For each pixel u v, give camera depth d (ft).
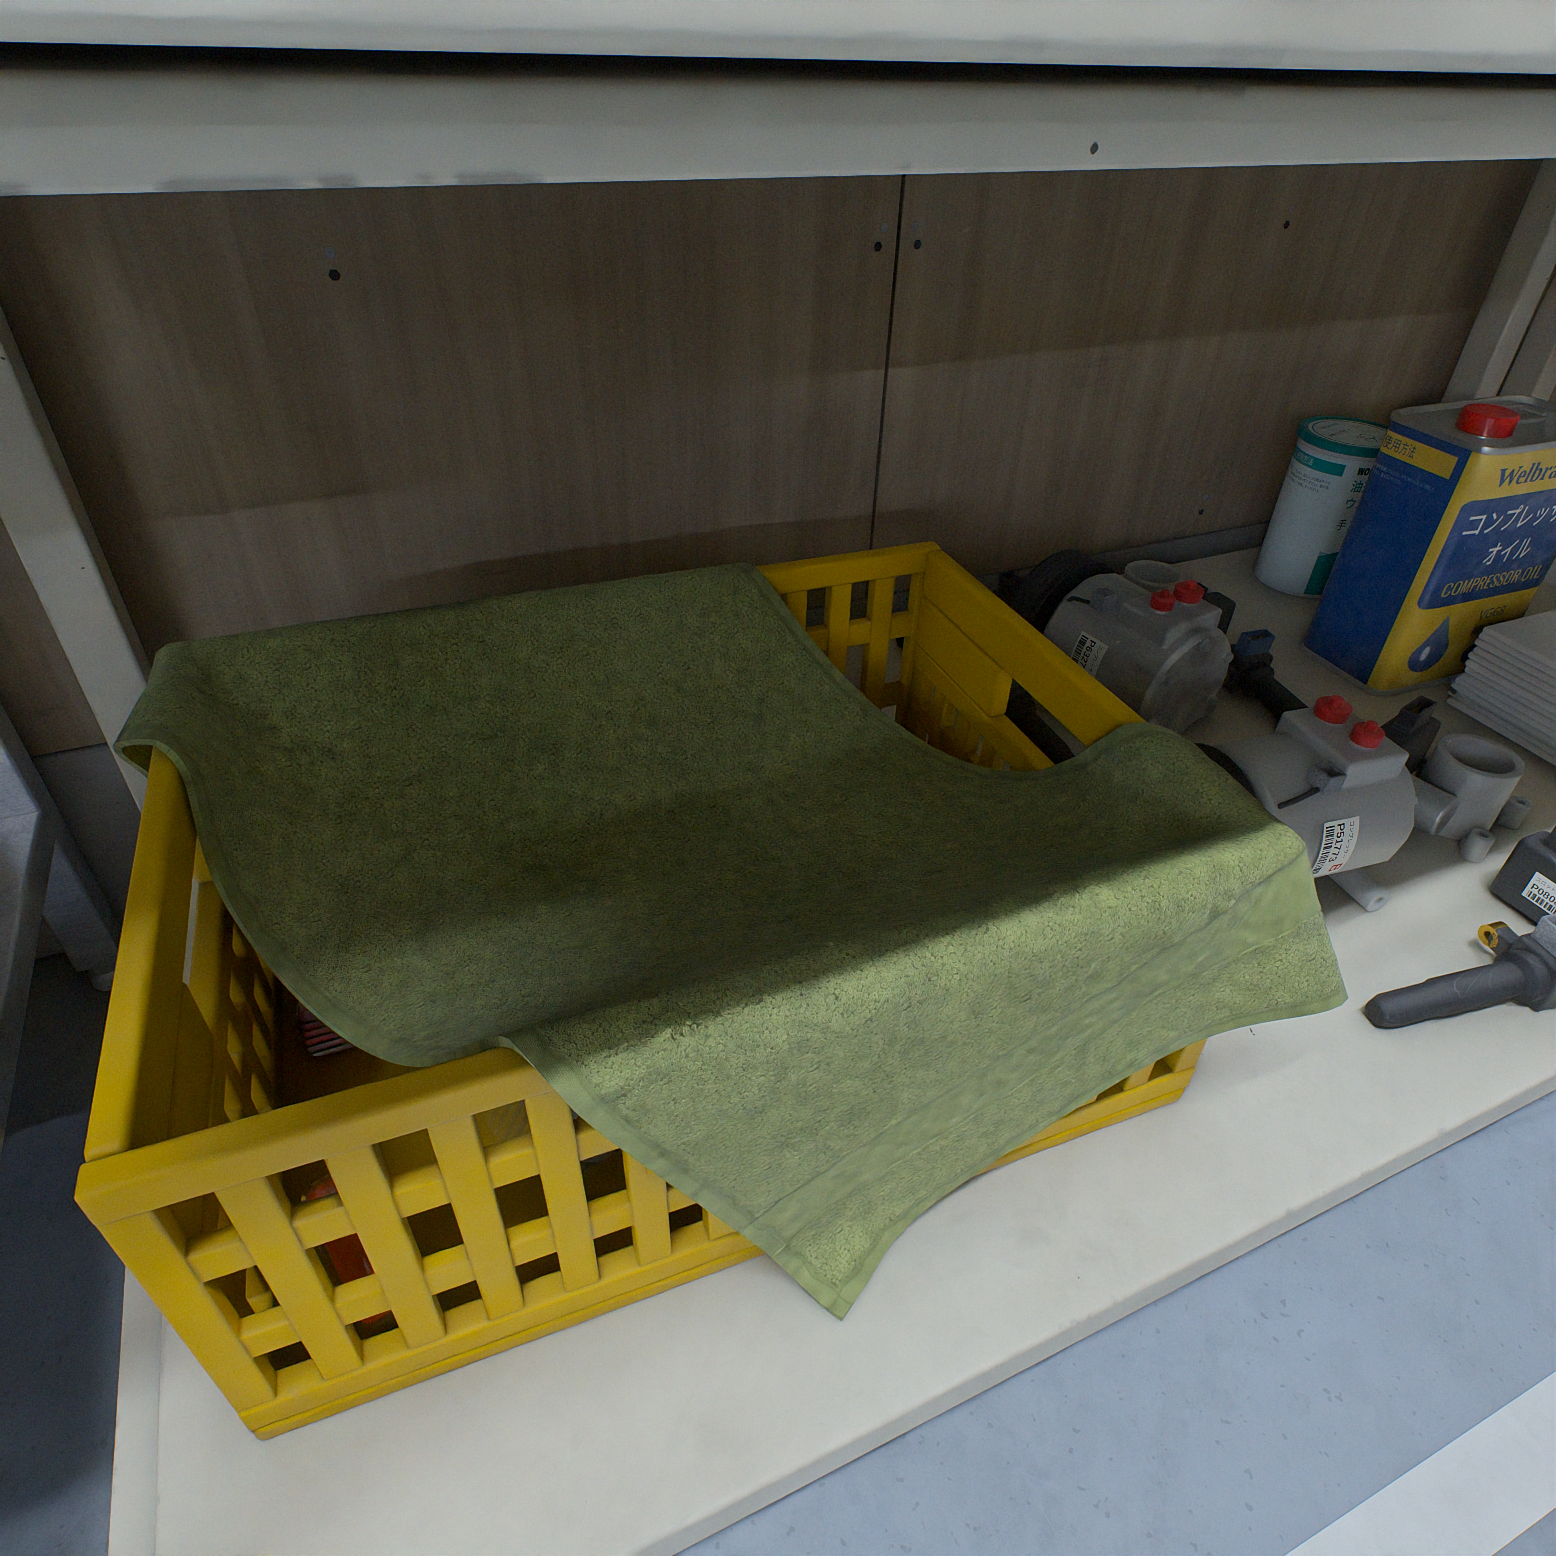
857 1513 1.938
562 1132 1.272
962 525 3.484
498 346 2.532
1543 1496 1.994
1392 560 2.978
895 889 1.713
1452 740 2.595
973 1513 1.944
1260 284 3.430
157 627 2.573
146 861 1.427
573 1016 1.218
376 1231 1.249
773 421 2.963
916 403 3.131
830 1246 1.624
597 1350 1.542
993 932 1.352
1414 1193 2.510
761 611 2.199
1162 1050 1.674
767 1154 1.405
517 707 2.000
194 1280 1.176
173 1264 1.146
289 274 2.264
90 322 2.164
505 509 2.777
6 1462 1.963
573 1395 1.491
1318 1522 1.949
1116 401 3.457
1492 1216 2.467
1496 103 0.649
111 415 2.275
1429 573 2.894
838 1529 1.917
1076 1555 1.895
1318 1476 2.012
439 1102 1.147
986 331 3.090
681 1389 1.502
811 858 1.873
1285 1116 1.913
